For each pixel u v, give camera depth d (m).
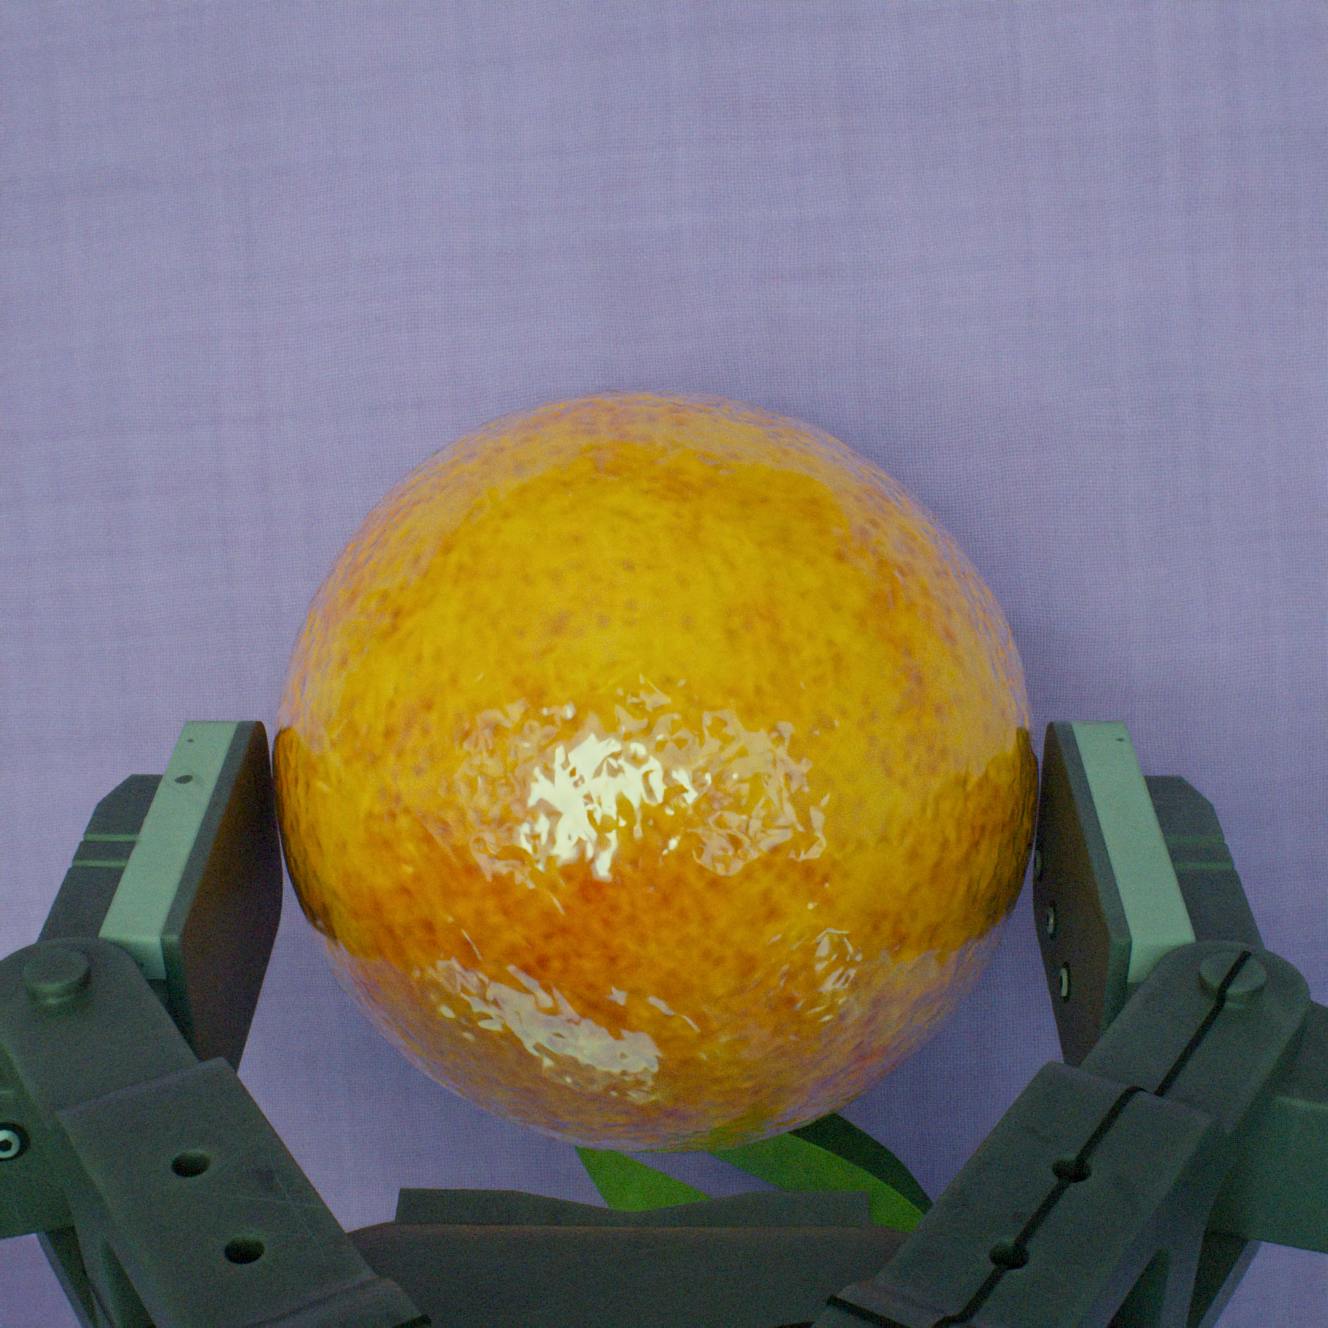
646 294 0.236
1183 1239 0.139
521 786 0.172
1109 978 0.166
